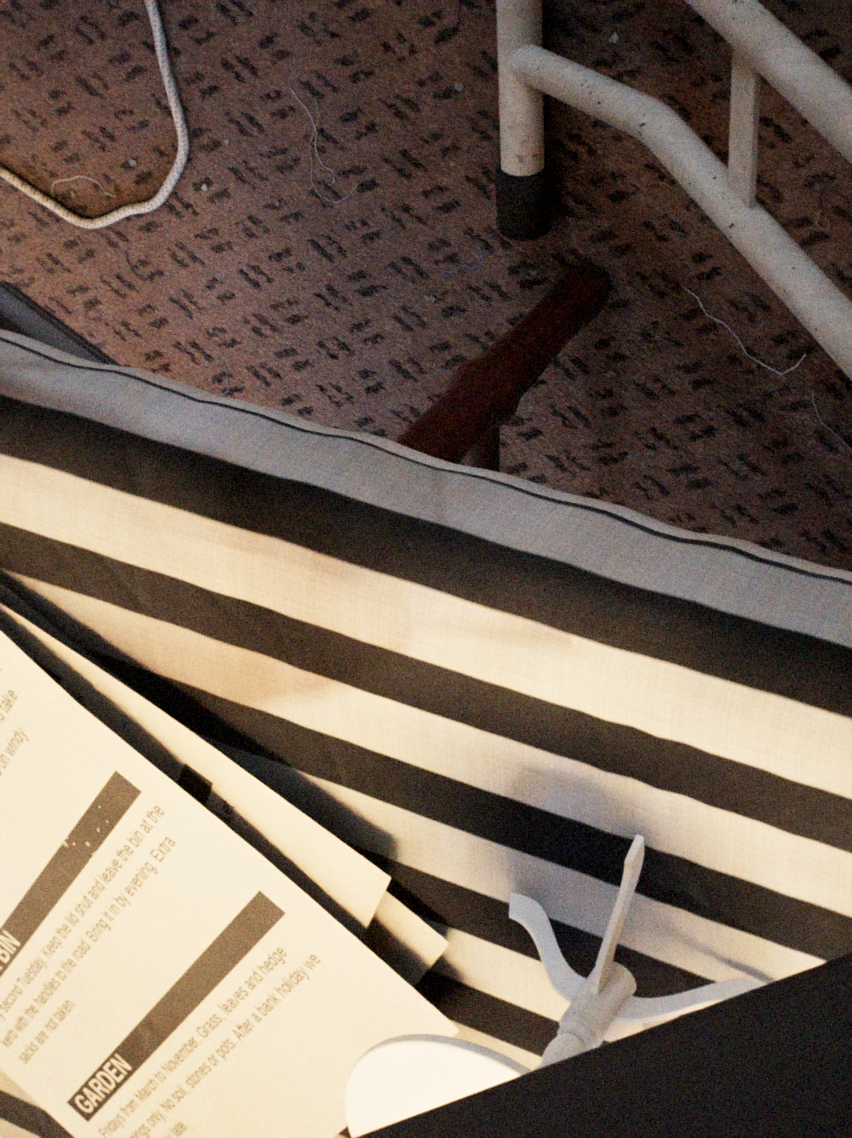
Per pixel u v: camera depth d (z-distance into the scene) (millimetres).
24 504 476
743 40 949
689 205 1299
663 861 437
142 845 501
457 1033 500
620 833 439
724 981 439
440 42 1324
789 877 422
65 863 521
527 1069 388
